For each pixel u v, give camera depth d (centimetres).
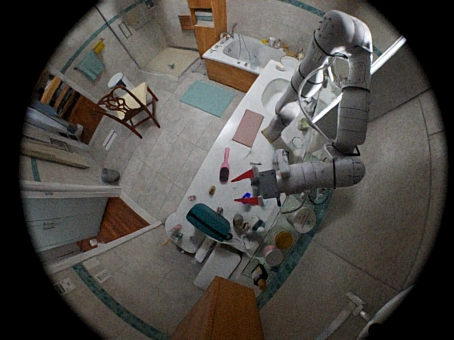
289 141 83.8
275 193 30.7
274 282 36.6
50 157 64.9
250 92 89.0
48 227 52.3
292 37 114.6
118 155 170.4
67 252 106.5
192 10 98.6
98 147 172.7
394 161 16.9
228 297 33.8
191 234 112.3
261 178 32.7
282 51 137.8
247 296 37.5
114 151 171.3
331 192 37.5
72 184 81.3
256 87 89.8
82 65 80.0
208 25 120.7
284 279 33.5
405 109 14.3
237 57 173.5
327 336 7.2
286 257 40.9
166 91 185.5
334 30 11.9
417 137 11.0
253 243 74.2
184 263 108.5
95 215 132.9
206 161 81.7
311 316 15.6
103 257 54.7
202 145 172.0
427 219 6.0
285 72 92.9
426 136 8.6
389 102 18.2
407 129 13.9
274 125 66.3
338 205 31.4
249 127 84.0
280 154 28.5
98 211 138.7
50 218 56.6
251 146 82.3
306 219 34.2
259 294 38.2
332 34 12.8
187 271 99.3
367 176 24.5
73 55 60.9
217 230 63.1
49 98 98.6
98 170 154.5
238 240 75.1
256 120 84.6
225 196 78.9
